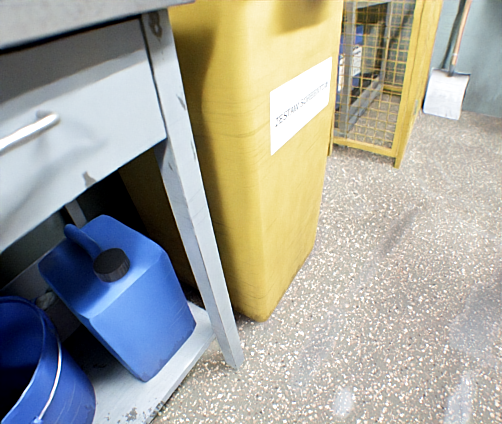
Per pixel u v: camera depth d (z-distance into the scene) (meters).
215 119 0.474
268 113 0.491
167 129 0.342
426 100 2.010
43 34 0.172
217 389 0.767
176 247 0.889
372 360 0.788
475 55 1.818
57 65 0.207
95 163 0.268
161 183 0.698
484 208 1.215
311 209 0.920
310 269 1.060
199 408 0.729
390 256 1.068
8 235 0.213
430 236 1.122
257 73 0.422
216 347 0.864
